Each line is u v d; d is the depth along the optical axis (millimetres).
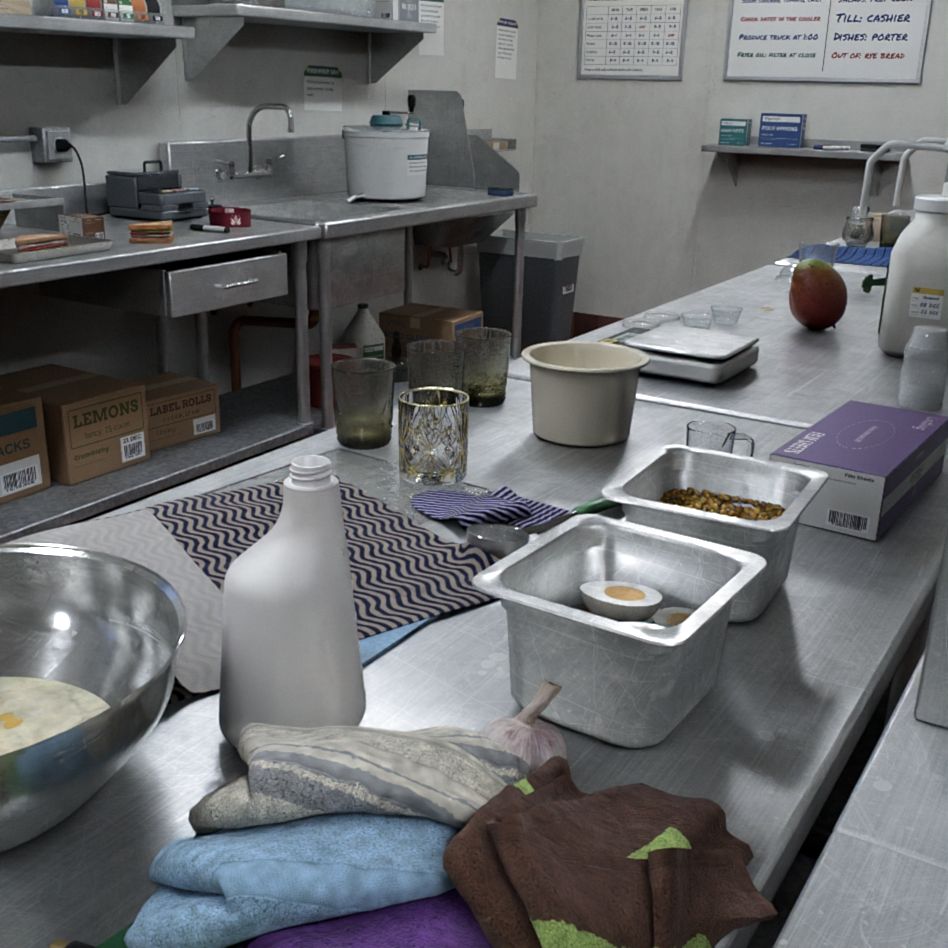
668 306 2311
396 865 562
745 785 723
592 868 570
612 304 6031
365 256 3880
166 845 593
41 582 809
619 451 1382
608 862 577
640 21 5520
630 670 728
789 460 1150
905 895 627
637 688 731
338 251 3748
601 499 1167
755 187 5449
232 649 717
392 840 583
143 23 3326
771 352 1924
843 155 4966
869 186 1908
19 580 809
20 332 3521
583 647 742
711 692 834
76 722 741
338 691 734
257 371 4500
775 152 5119
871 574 1045
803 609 971
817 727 791
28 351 3560
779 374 1776
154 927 552
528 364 1804
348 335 4464
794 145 5164
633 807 652
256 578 700
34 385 3176
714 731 783
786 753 759
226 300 3189
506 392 1637
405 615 933
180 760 737
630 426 1427
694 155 5566
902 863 653
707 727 788
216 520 1125
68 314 3663
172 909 561
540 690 708
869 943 591
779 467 1021
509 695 824
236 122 4134
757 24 5224
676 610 843
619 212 5862
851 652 898
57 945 562
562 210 6034
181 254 2999
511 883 559
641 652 716
